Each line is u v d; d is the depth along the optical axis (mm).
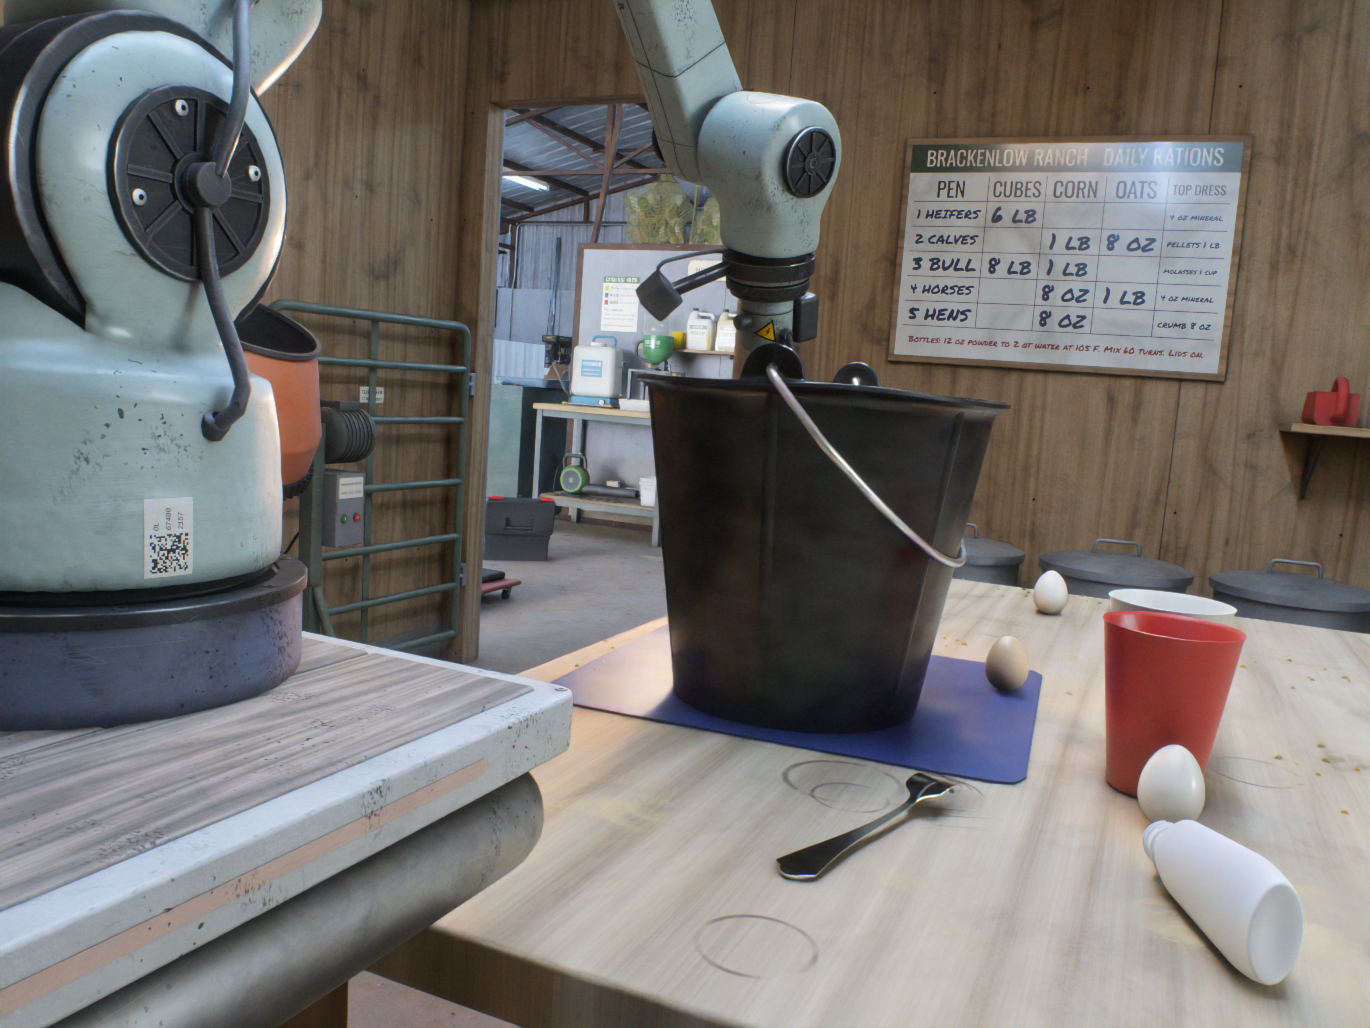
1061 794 741
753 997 466
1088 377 3063
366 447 2658
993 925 545
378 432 3607
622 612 5164
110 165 351
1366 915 580
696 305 7716
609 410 7319
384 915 348
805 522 787
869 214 3277
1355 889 613
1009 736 858
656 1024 462
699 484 822
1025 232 3079
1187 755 682
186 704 380
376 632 3717
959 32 3123
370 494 3489
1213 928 522
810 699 824
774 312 805
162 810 300
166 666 372
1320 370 2824
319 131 3197
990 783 753
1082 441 3085
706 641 849
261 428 413
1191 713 714
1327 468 2837
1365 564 2819
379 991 1888
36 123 341
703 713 863
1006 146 3079
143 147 361
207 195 376
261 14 419
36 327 355
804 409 765
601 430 8113
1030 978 496
